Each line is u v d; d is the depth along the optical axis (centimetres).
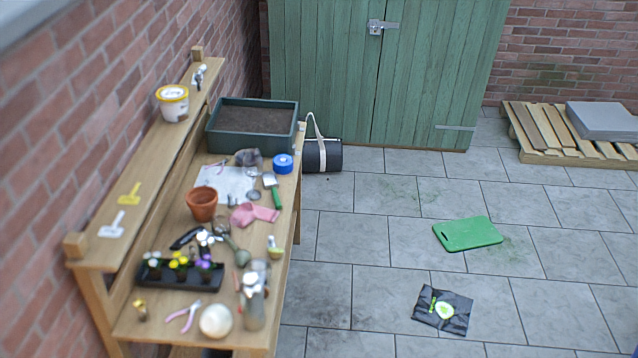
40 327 125.7
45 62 120.0
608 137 378.7
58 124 127.2
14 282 114.2
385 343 248.5
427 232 312.4
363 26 323.5
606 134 377.1
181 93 181.6
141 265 167.9
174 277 168.8
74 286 140.3
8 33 101.5
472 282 281.3
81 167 139.6
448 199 338.5
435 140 375.4
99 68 146.0
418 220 320.9
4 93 106.0
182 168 209.3
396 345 248.0
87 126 141.2
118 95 159.2
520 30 396.1
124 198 150.8
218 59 230.2
